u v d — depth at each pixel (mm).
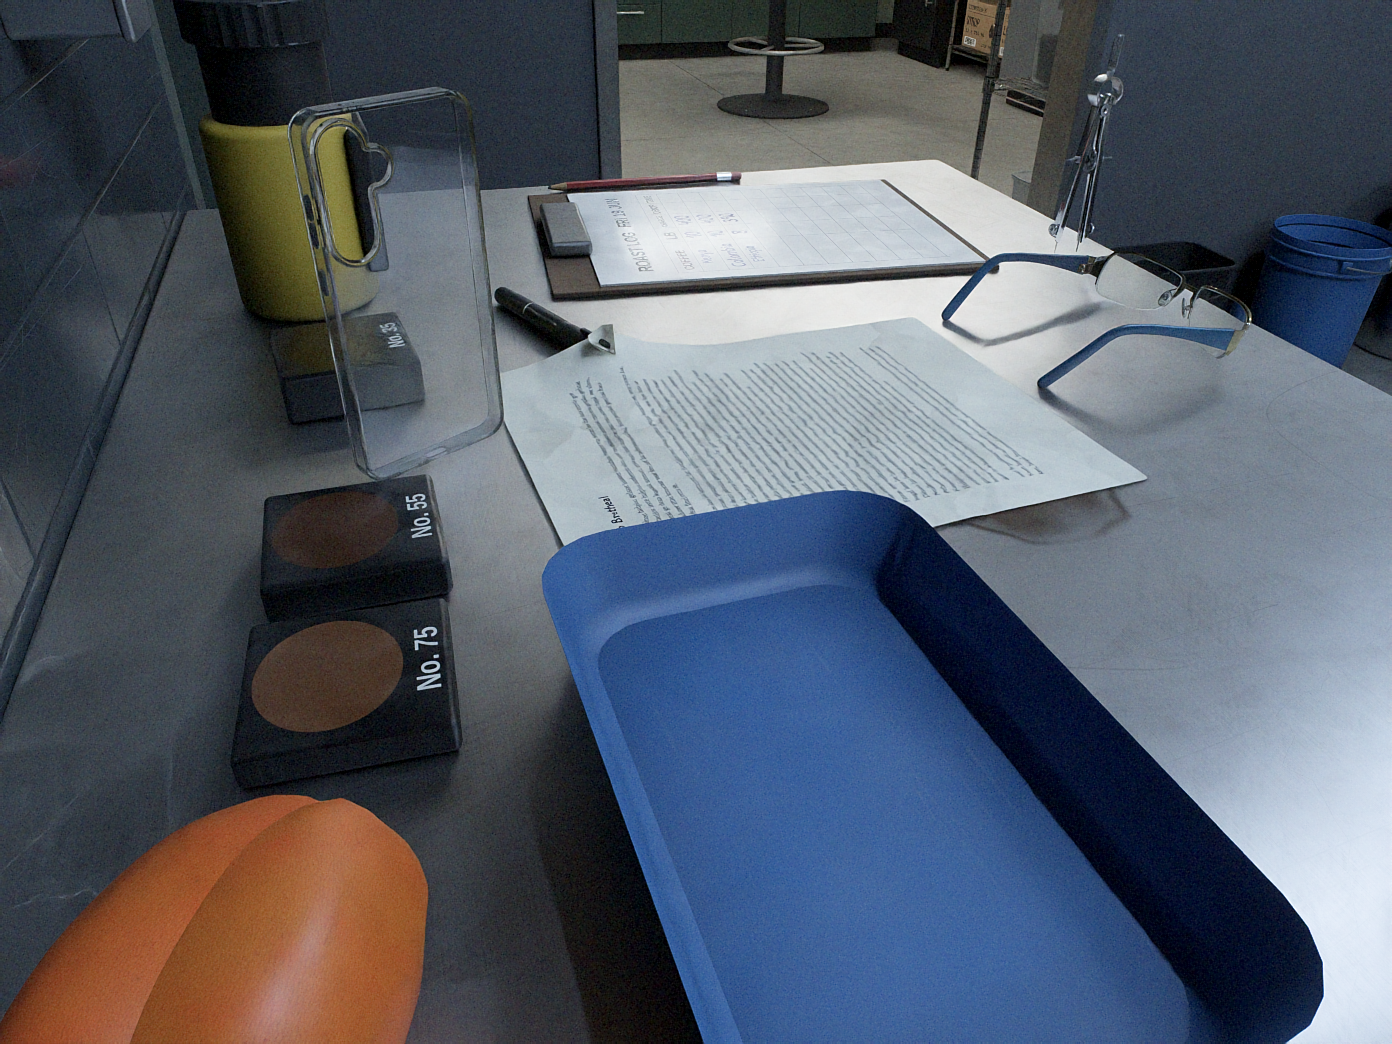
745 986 266
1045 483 481
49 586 408
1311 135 2643
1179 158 2558
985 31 6039
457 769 328
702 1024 229
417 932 230
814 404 546
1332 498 476
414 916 231
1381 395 568
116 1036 182
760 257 727
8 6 457
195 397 542
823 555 414
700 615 394
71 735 337
